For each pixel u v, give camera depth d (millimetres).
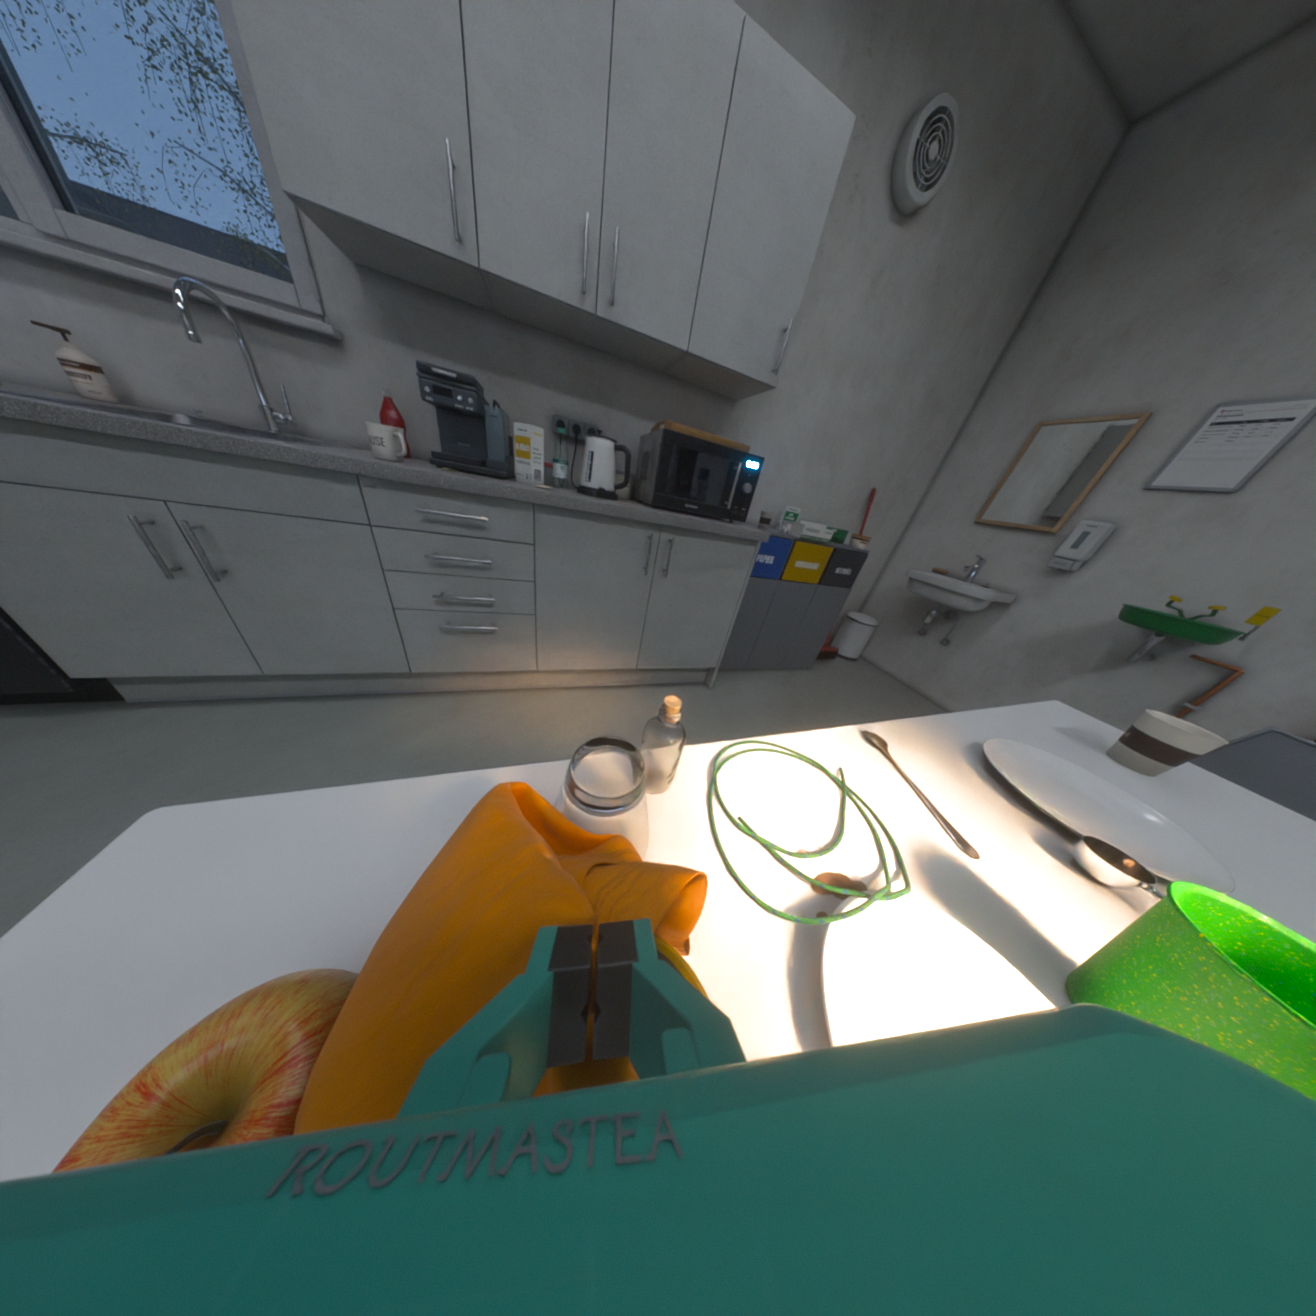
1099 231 1510
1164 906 171
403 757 1040
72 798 766
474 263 871
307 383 1096
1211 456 1248
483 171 796
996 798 361
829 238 1319
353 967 156
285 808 213
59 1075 118
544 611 1238
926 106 1150
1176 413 1325
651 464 1278
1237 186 1201
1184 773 499
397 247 859
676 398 1462
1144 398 1397
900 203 1310
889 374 1703
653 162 872
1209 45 1175
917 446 2002
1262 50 1156
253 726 1033
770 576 1716
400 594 1048
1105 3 1138
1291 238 1113
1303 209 1094
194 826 194
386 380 1151
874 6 1032
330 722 1105
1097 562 1522
